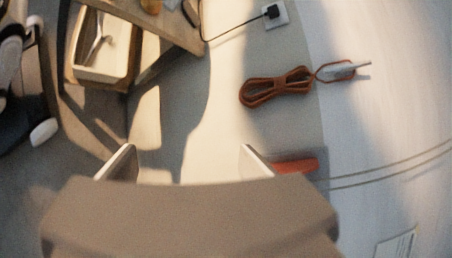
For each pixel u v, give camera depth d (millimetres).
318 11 363
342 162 336
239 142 500
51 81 444
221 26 545
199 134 588
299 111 404
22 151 232
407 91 216
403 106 227
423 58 160
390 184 245
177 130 656
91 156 689
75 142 596
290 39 414
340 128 342
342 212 324
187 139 622
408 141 215
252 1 478
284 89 399
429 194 135
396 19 212
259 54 467
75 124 606
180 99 649
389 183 248
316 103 379
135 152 92
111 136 842
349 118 329
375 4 252
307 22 384
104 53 664
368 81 294
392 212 228
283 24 419
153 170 764
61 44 254
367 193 287
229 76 523
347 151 330
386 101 263
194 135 602
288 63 420
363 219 285
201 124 584
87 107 692
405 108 223
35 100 275
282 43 428
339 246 315
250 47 483
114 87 733
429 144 156
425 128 171
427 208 131
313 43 379
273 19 432
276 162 430
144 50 861
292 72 387
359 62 280
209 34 574
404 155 222
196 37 534
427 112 164
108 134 822
